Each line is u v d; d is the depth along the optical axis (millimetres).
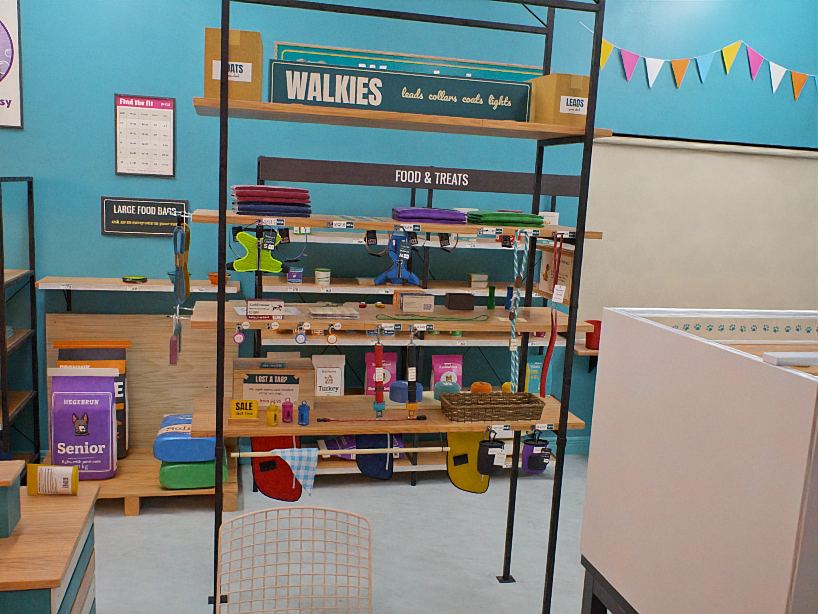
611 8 4855
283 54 4444
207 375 4632
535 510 4342
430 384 4666
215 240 4543
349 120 2739
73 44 4194
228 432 2693
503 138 4839
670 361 1612
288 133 4534
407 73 2821
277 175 4095
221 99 2475
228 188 4509
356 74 2780
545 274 3198
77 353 4304
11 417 3918
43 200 4293
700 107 5112
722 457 1442
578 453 5325
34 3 4117
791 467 1269
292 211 2721
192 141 4419
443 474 4811
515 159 4880
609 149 5080
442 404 2995
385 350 4900
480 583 3504
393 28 4569
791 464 1269
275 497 3253
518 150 4875
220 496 2699
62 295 4401
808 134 5334
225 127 2492
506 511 4307
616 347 1831
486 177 4361
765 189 5397
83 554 2691
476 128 2786
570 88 2816
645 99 5013
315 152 4588
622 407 1800
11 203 4258
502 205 4913
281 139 4531
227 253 4572
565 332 2937
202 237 4523
